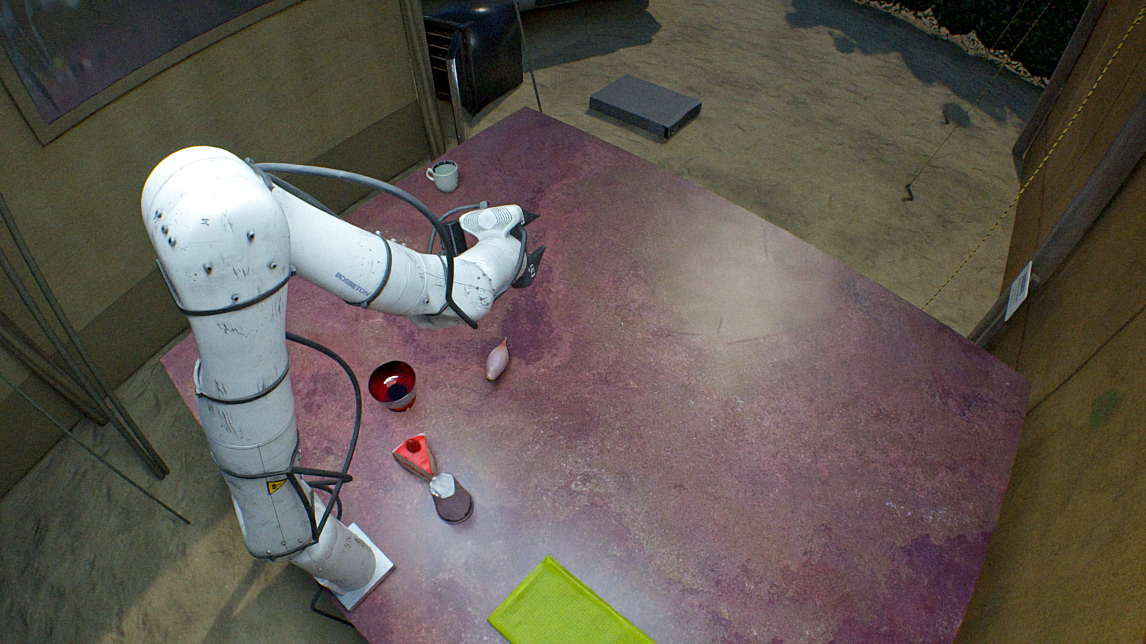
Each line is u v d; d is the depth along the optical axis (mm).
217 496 1740
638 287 1227
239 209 293
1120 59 1717
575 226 1343
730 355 1122
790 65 3739
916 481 949
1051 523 946
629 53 3725
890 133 3242
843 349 1135
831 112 3342
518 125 1617
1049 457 1124
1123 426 852
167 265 290
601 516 920
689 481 959
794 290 1233
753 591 840
